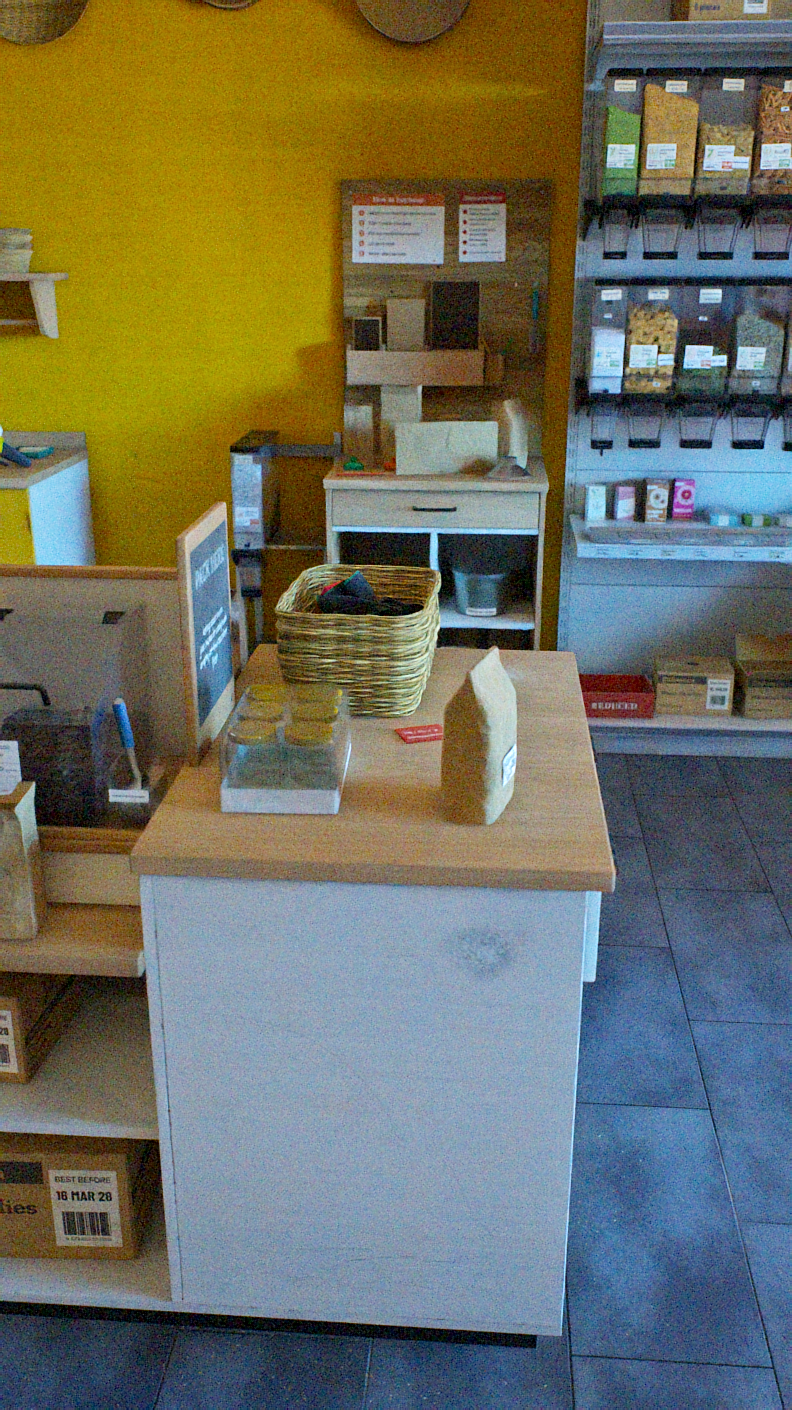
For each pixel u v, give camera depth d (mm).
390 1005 1634
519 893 1563
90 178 4139
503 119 3982
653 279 3651
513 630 4365
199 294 4238
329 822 1651
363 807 1696
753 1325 1933
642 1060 2567
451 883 1543
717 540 3849
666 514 4303
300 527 4440
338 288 4196
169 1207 1777
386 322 4195
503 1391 1821
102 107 4062
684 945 2994
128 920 1707
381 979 1621
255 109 4028
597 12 3798
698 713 4137
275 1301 1821
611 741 4119
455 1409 1792
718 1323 1937
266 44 3961
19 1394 1815
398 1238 1764
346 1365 1863
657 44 3676
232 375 4321
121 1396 1812
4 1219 1889
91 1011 2015
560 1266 1758
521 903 1568
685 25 3370
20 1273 1889
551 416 4285
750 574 4352
